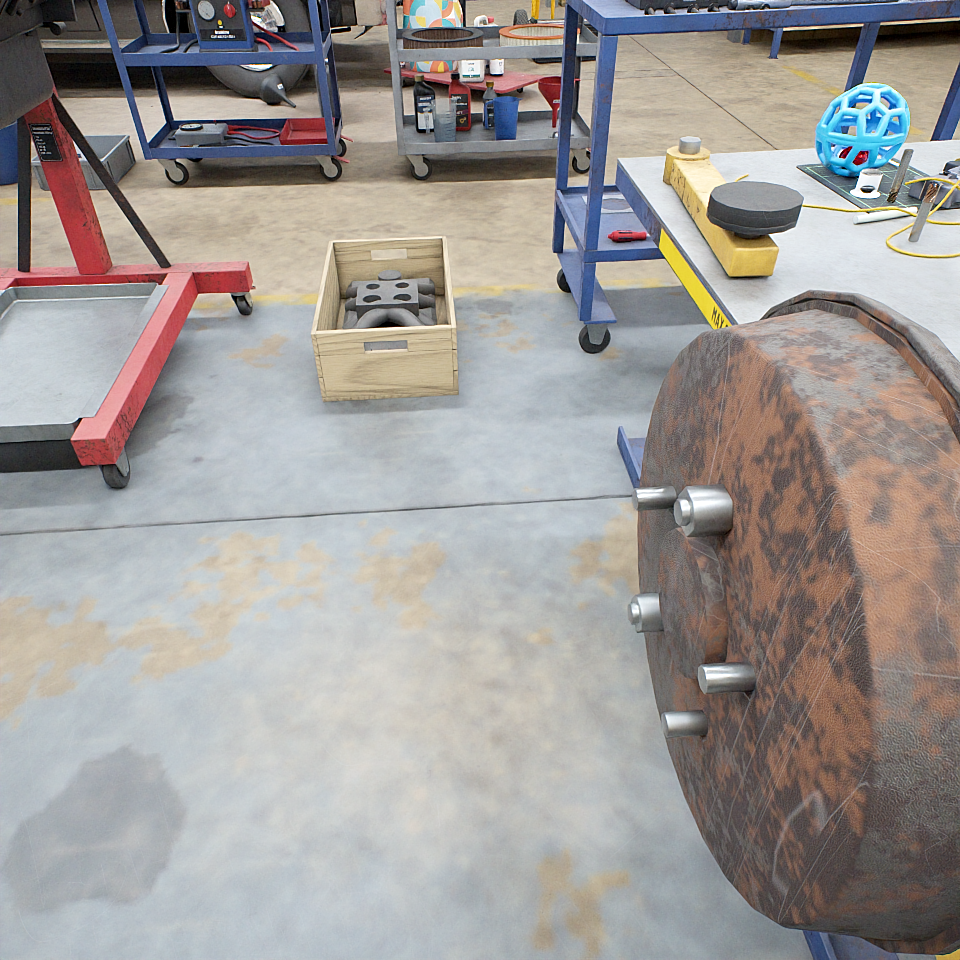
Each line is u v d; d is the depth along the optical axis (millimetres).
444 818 1096
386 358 1893
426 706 1241
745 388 294
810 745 254
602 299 2128
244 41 3059
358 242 2292
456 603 1414
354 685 1275
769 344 286
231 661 1318
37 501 1662
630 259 1925
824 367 266
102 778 1155
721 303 903
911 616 223
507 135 3292
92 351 1918
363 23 4263
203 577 1476
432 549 1528
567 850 1059
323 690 1268
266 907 1009
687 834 1075
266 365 2110
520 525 1580
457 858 1052
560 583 1450
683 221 1104
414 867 1044
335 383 1928
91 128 4023
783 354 278
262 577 1473
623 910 999
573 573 1470
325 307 2039
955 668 221
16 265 2652
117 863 1057
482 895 1015
